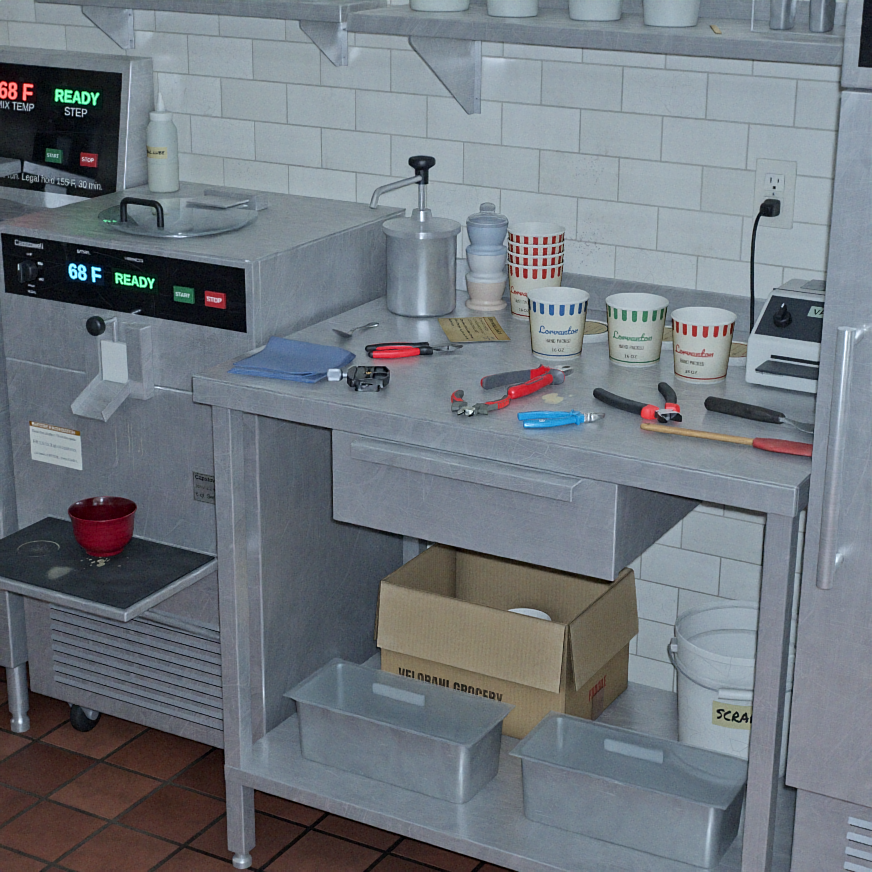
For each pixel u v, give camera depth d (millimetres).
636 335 2783
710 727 2926
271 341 2855
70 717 3480
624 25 2765
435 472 2539
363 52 3244
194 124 3479
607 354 2875
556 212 3141
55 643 3364
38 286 3124
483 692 3095
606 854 2741
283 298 2977
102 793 3290
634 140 3029
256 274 2895
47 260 3096
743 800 2898
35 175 3571
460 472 2518
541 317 2818
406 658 3159
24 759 3408
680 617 3009
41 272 3111
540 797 2805
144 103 3478
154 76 3495
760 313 2724
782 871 2700
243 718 2960
